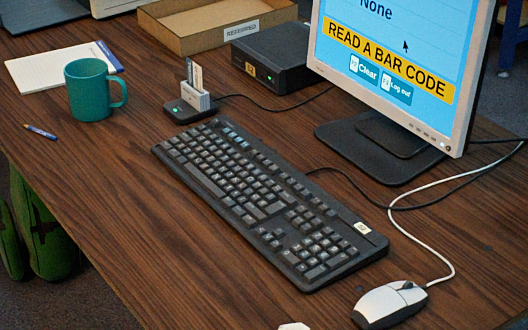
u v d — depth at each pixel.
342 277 1.191
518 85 3.181
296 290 1.171
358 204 1.332
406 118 1.346
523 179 1.380
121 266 1.219
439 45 1.252
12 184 2.232
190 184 1.364
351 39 1.416
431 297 1.155
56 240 2.209
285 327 1.050
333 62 1.472
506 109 3.037
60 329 2.166
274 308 1.142
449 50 1.238
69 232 1.301
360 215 1.309
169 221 1.304
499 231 1.270
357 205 1.330
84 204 1.345
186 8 1.948
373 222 1.294
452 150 1.278
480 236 1.261
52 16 1.916
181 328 1.114
